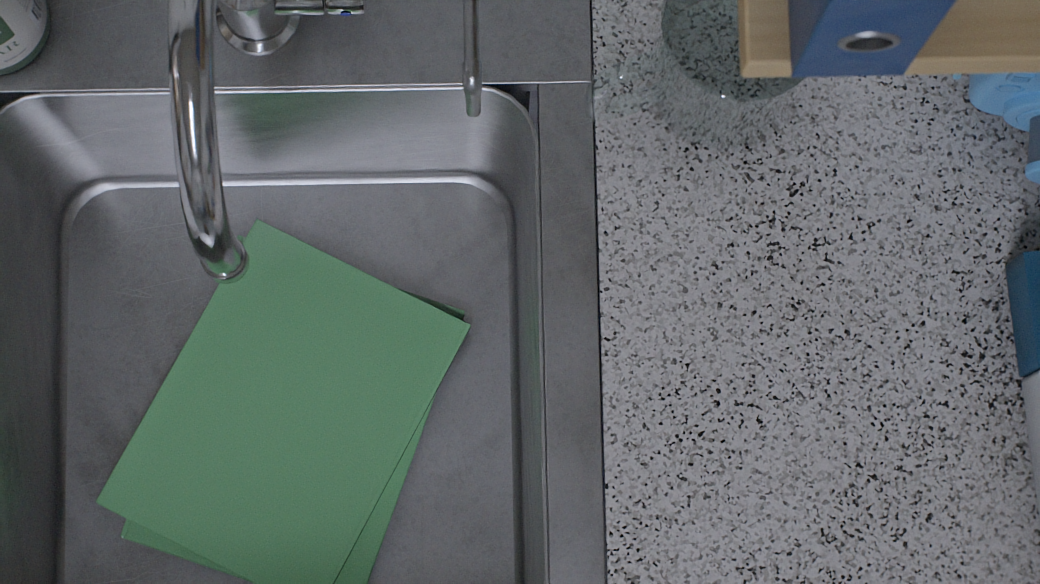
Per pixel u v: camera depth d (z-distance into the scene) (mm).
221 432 1475
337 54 1350
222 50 1350
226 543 1456
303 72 1348
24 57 1330
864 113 1346
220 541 1456
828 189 1338
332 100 1365
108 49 1349
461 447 1508
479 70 1077
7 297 1387
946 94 1348
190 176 1043
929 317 1325
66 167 1482
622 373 1319
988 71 873
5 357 1378
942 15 773
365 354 1493
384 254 1530
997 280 1330
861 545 1303
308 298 1502
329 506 1465
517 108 1348
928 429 1314
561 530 1303
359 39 1352
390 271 1528
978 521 1305
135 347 1518
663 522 1304
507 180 1505
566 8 1356
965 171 1341
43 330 1476
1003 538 1304
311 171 1527
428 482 1504
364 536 1470
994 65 864
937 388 1318
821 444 1312
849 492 1308
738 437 1313
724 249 1331
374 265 1528
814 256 1331
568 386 1317
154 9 1354
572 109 1345
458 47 1351
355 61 1349
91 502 1500
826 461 1311
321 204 1535
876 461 1311
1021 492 1308
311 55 1350
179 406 1479
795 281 1329
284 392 1484
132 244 1530
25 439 1421
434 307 1504
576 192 1337
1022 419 1316
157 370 1515
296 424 1479
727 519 1305
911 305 1327
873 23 781
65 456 1505
